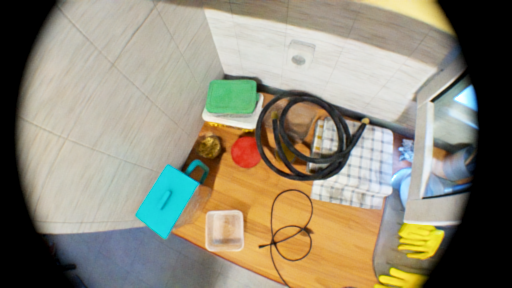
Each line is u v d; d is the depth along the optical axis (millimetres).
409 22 350
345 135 641
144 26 375
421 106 473
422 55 400
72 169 322
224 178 702
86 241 1528
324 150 639
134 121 438
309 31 479
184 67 549
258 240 624
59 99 268
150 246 1478
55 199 300
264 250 612
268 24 508
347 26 424
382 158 614
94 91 322
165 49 455
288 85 724
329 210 632
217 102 638
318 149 657
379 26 390
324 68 576
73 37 256
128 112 413
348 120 671
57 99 265
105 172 399
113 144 399
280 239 618
